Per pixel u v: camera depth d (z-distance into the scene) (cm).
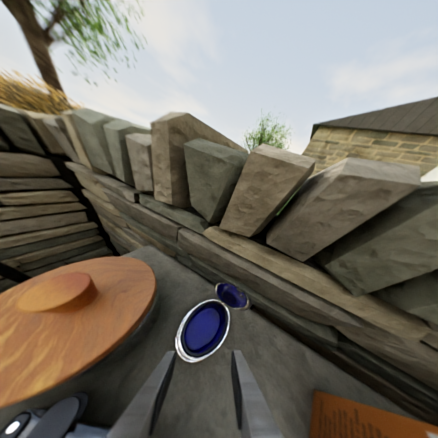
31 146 35.7
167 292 19.4
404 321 12.4
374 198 9.2
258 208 13.9
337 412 10.7
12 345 6.6
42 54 290.6
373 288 12.0
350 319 14.8
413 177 8.5
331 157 264.3
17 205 40.8
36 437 7.6
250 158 11.8
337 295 14.4
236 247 18.9
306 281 15.5
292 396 12.8
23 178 38.1
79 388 10.7
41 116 34.0
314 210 10.6
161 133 14.6
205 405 11.2
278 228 14.5
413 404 17.4
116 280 10.8
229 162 15.0
